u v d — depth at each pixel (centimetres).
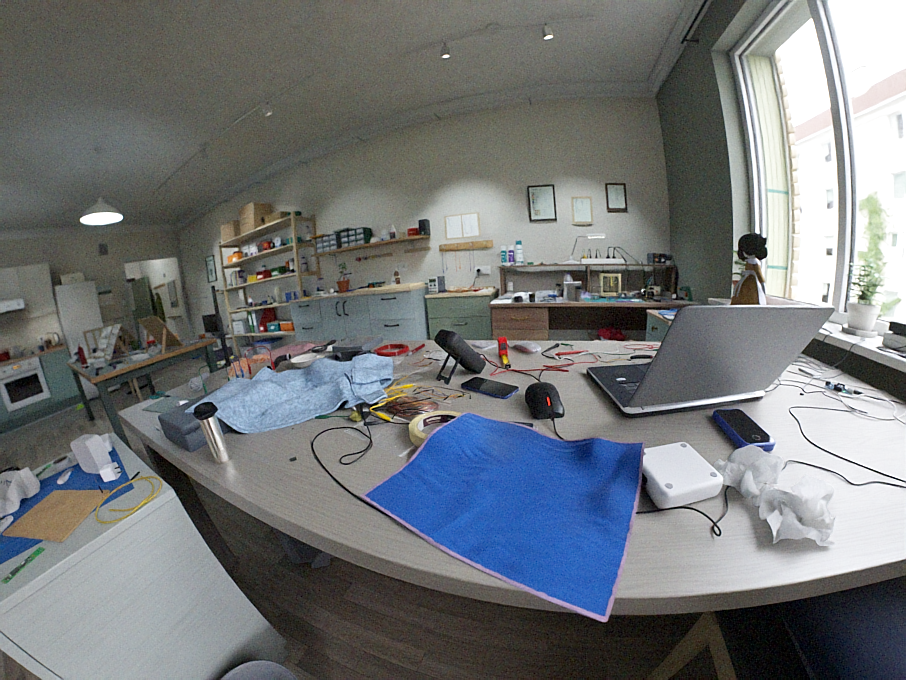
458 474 39.9
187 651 30.8
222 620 41.0
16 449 116.2
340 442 49.4
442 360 93.3
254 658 44.6
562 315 259.9
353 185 291.3
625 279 240.5
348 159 284.1
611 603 18.8
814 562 14.2
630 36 125.9
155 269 482.4
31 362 170.9
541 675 52.1
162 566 33.0
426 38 141.3
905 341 32.6
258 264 363.3
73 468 35.9
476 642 64.2
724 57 91.4
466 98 225.9
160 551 33.6
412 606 77.2
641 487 32.3
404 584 85.9
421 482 38.5
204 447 45.7
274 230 330.2
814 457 26.6
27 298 171.0
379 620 71.5
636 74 168.3
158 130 150.5
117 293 318.8
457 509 32.9
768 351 36.0
